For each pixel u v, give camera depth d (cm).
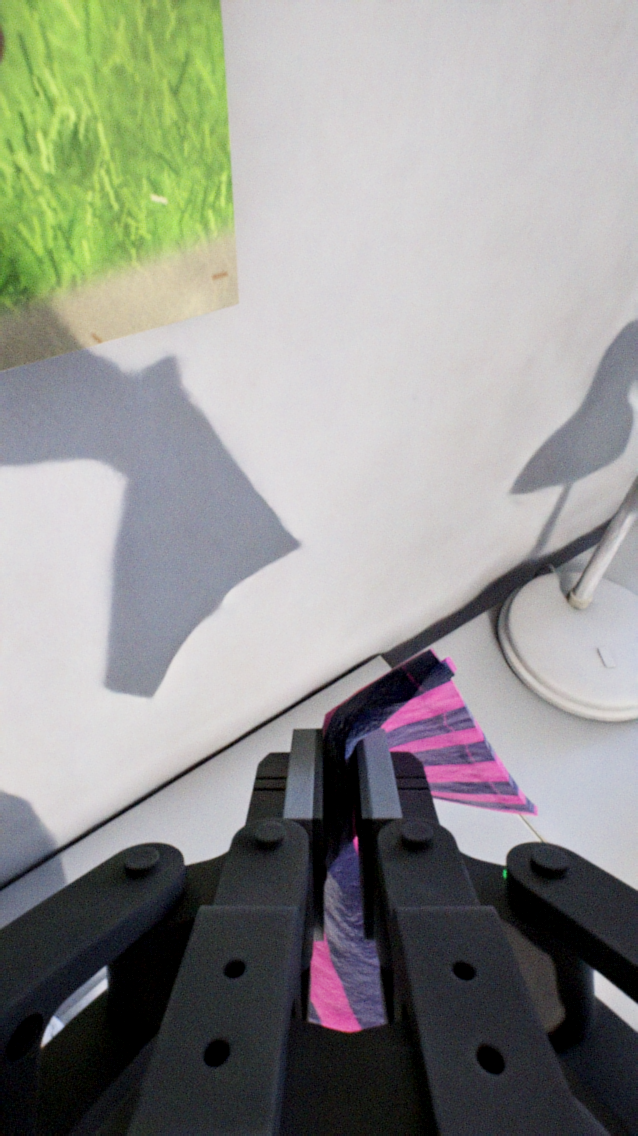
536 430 61.8
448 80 32.9
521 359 52.5
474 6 31.5
